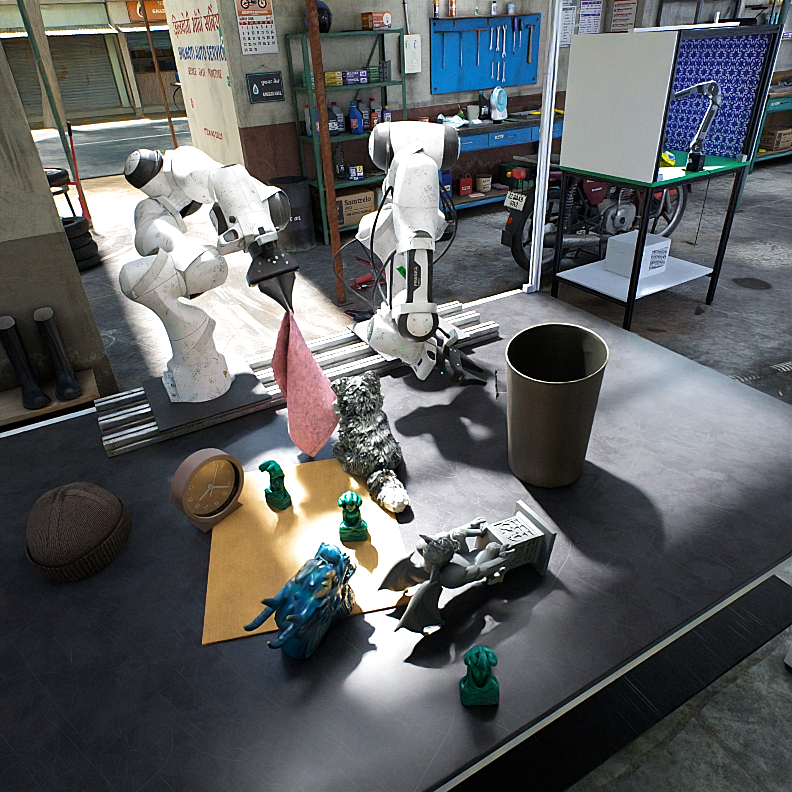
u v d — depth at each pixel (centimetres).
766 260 452.8
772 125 763.9
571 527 119.3
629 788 146.2
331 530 121.1
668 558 111.3
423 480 133.8
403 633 100.0
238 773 82.1
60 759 84.9
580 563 111.2
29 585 112.8
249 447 147.7
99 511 114.2
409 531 120.4
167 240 148.7
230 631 101.5
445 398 163.2
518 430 123.8
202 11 529.9
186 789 80.7
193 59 603.4
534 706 88.3
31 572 115.6
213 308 421.6
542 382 110.9
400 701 89.9
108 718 89.7
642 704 139.9
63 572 110.4
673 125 374.6
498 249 504.3
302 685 92.9
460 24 548.4
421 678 92.9
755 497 124.2
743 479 129.2
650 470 133.2
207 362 155.9
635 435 144.7
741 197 561.8
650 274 373.9
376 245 169.0
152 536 122.5
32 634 103.3
